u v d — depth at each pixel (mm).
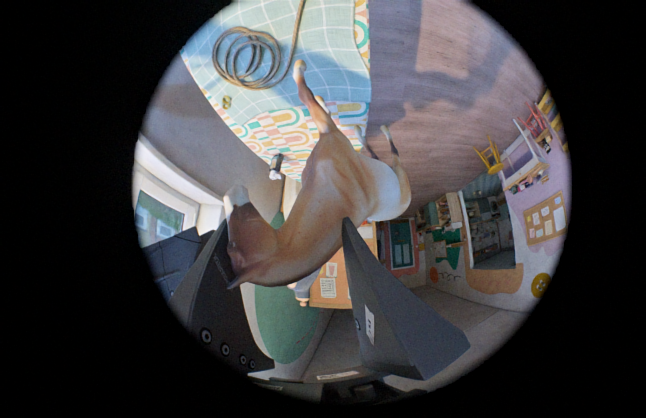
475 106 1059
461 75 796
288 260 57
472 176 2571
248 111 263
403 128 1497
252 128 315
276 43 139
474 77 763
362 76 225
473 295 2053
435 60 741
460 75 799
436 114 1269
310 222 69
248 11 62
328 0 85
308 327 1364
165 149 220
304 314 1381
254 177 924
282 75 200
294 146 404
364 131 368
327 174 74
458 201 3276
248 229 53
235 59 140
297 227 66
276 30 119
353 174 82
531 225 1014
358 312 55
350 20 123
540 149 809
